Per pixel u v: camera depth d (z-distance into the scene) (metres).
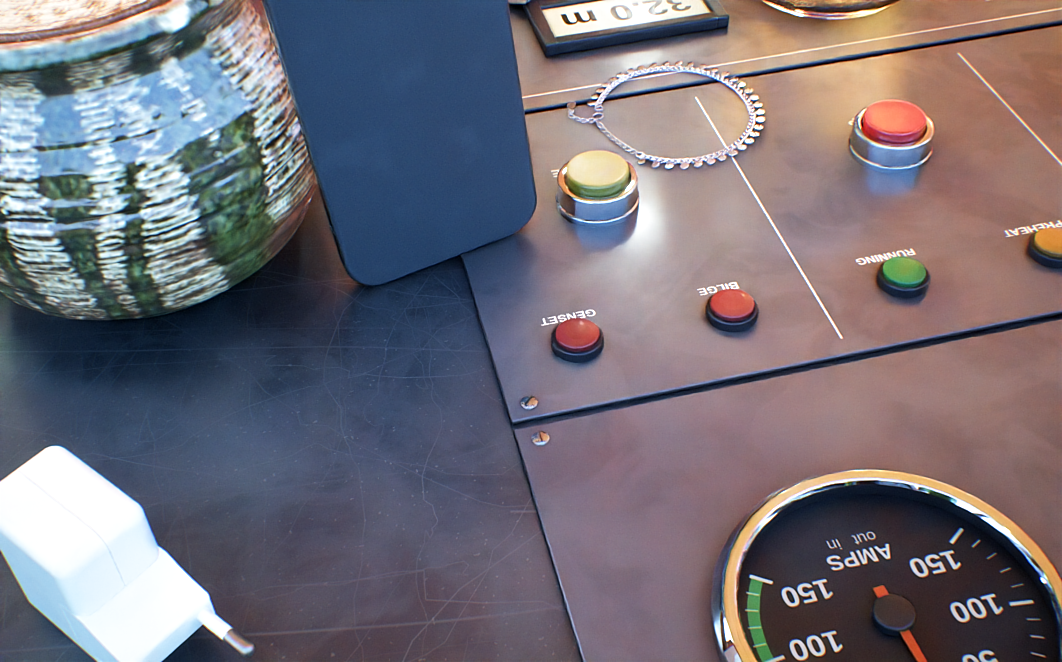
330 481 0.365
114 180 0.353
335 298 0.424
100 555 0.298
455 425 0.379
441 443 0.374
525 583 0.336
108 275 0.371
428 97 0.387
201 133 0.359
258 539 0.351
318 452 0.374
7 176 0.349
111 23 0.336
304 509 0.358
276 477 0.367
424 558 0.344
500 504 0.356
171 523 0.356
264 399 0.391
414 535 0.350
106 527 0.299
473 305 0.418
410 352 0.403
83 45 0.331
